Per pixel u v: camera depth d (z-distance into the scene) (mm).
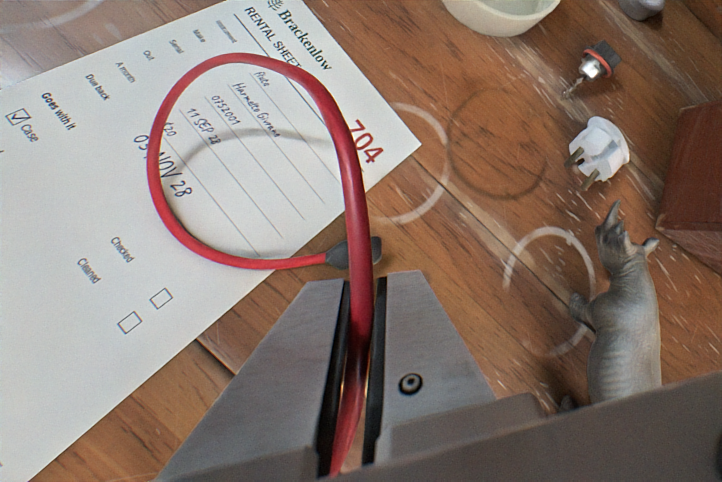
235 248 184
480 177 253
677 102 373
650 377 194
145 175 180
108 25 198
